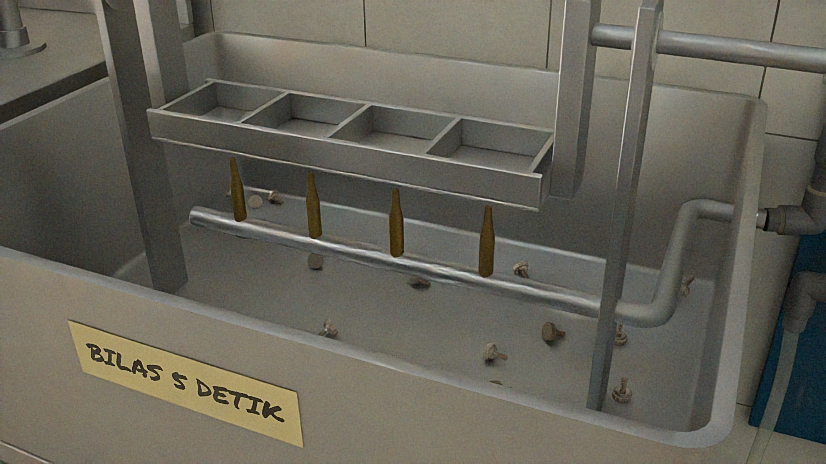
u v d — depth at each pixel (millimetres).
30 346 616
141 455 625
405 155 648
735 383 430
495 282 724
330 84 1023
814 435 1026
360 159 668
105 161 914
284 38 1026
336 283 946
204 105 804
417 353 829
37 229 838
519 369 804
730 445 1112
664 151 881
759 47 536
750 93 873
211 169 1109
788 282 947
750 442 1095
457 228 1048
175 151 1028
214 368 527
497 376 795
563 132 613
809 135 868
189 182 1069
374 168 667
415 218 1070
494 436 450
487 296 918
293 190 1135
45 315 585
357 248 776
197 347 525
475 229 1038
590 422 406
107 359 577
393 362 451
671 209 911
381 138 745
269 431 536
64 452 678
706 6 849
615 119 887
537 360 816
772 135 885
